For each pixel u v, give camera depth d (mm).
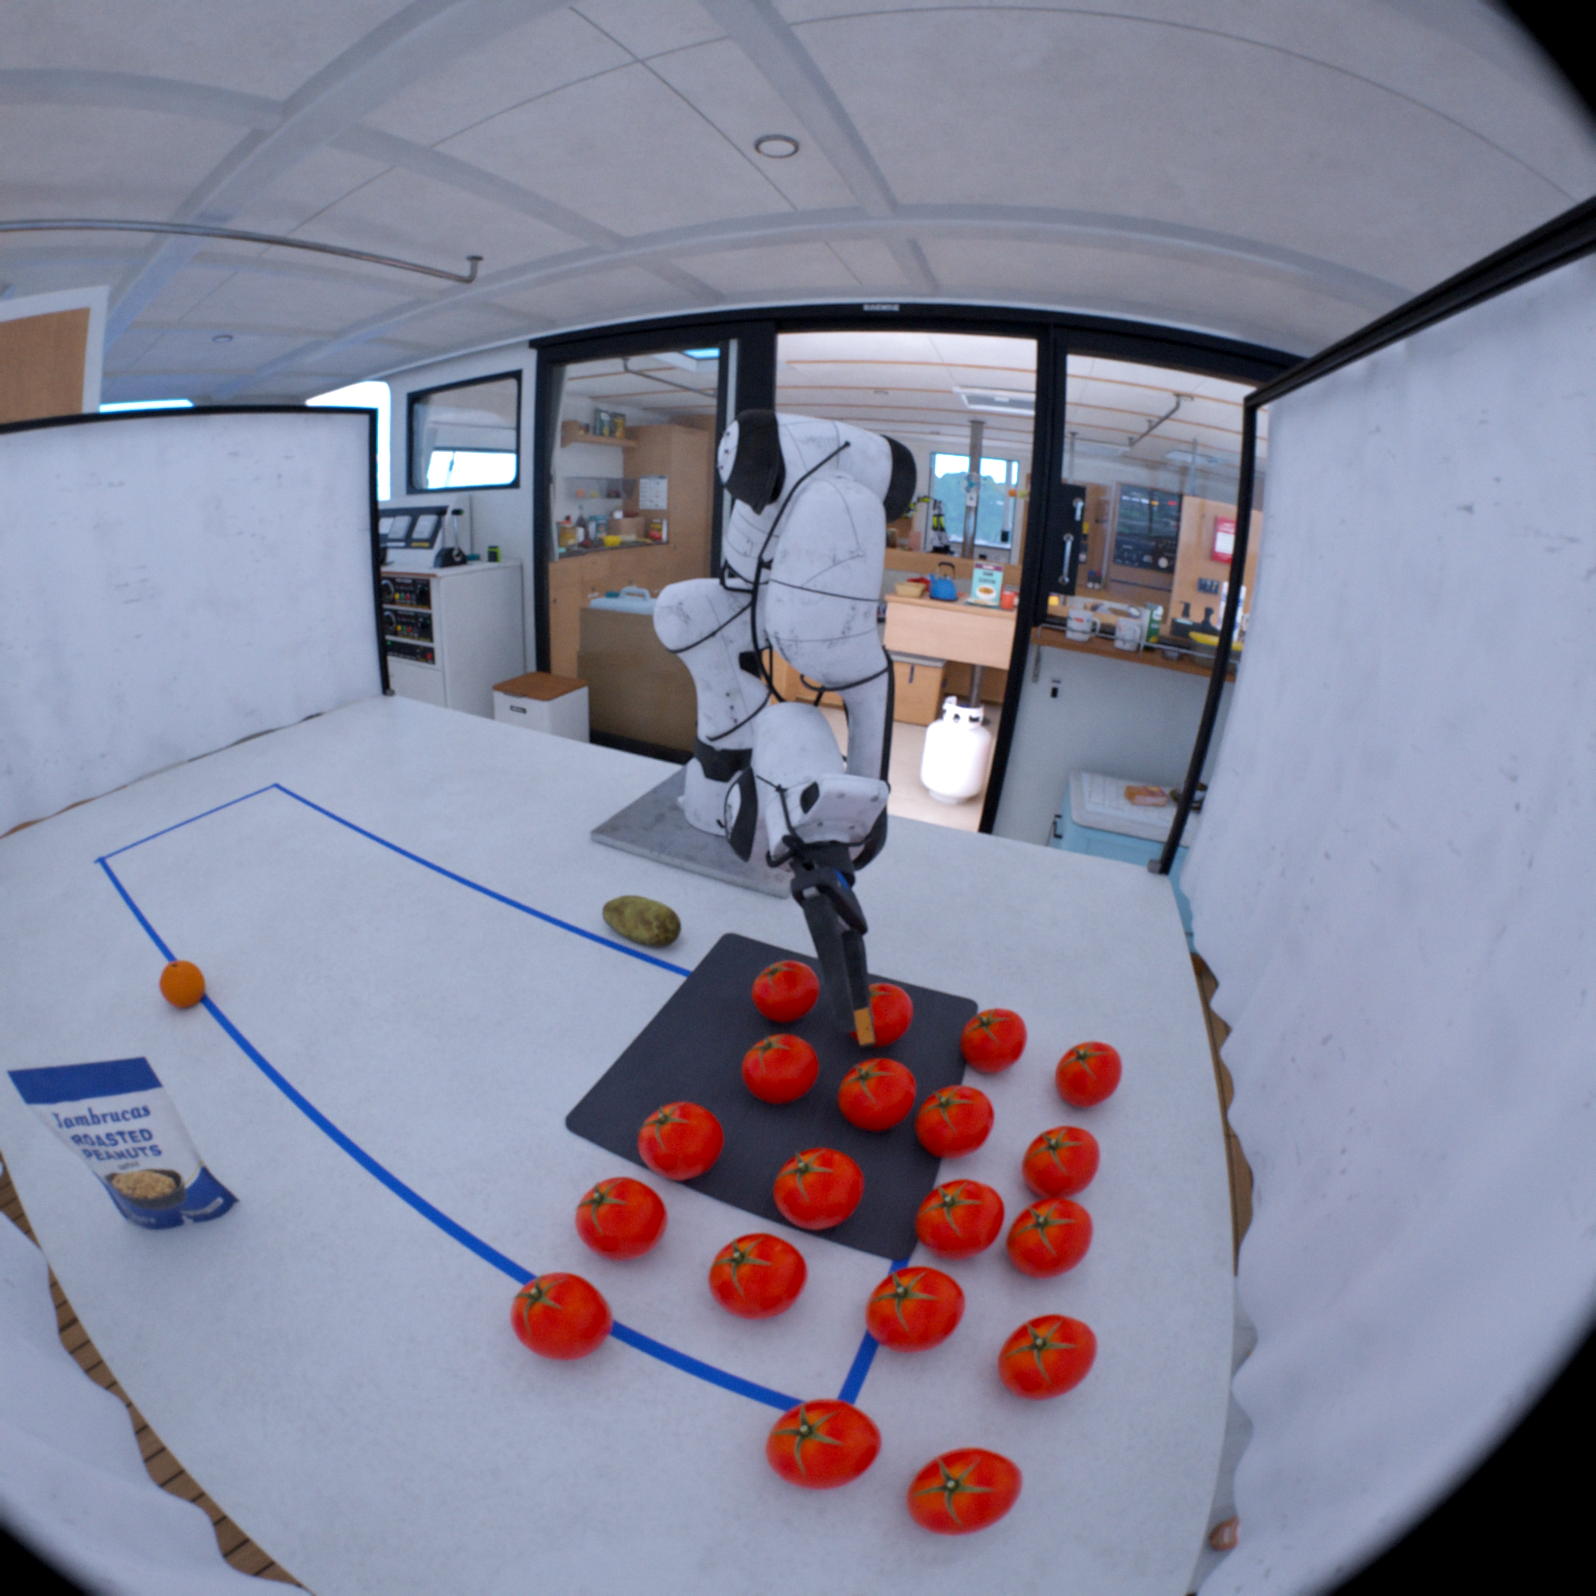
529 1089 552
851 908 540
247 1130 434
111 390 2135
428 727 1464
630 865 956
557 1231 409
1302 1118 343
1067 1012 648
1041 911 847
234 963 647
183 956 635
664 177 1168
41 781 856
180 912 714
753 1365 305
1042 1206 371
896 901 882
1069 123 712
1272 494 665
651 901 791
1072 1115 506
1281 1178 327
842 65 692
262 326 1888
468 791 1160
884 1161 479
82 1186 299
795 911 859
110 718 999
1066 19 440
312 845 932
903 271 1636
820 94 771
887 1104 486
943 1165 473
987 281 1638
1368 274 716
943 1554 139
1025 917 835
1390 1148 197
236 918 729
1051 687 2072
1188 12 317
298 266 1397
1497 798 208
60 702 890
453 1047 591
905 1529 166
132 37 276
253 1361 229
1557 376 103
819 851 562
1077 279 1446
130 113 448
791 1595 124
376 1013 619
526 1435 237
